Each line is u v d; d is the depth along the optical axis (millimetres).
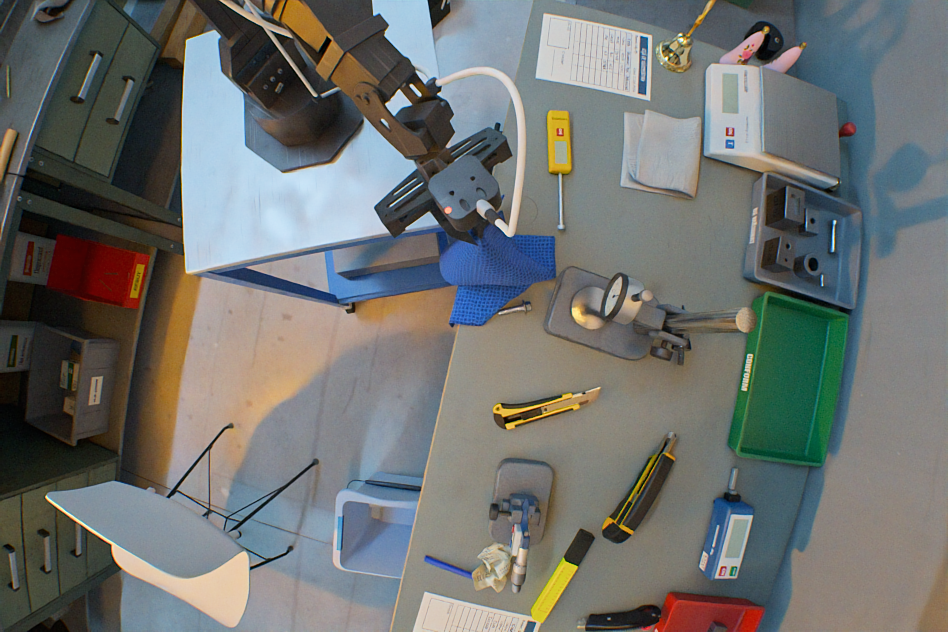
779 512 577
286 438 1431
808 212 571
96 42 769
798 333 584
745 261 588
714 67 577
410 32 572
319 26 246
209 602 945
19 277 1053
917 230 461
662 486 581
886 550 405
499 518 559
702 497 579
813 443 567
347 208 562
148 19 1297
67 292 1118
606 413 586
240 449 1430
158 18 1215
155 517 796
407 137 303
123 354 1246
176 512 866
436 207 377
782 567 585
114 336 1249
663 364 588
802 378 581
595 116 603
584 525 579
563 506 581
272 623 1401
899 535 393
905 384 450
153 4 1300
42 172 746
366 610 1403
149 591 1406
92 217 936
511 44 1484
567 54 606
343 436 1430
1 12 648
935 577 316
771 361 583
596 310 544
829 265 588
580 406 586
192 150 568
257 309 1449
